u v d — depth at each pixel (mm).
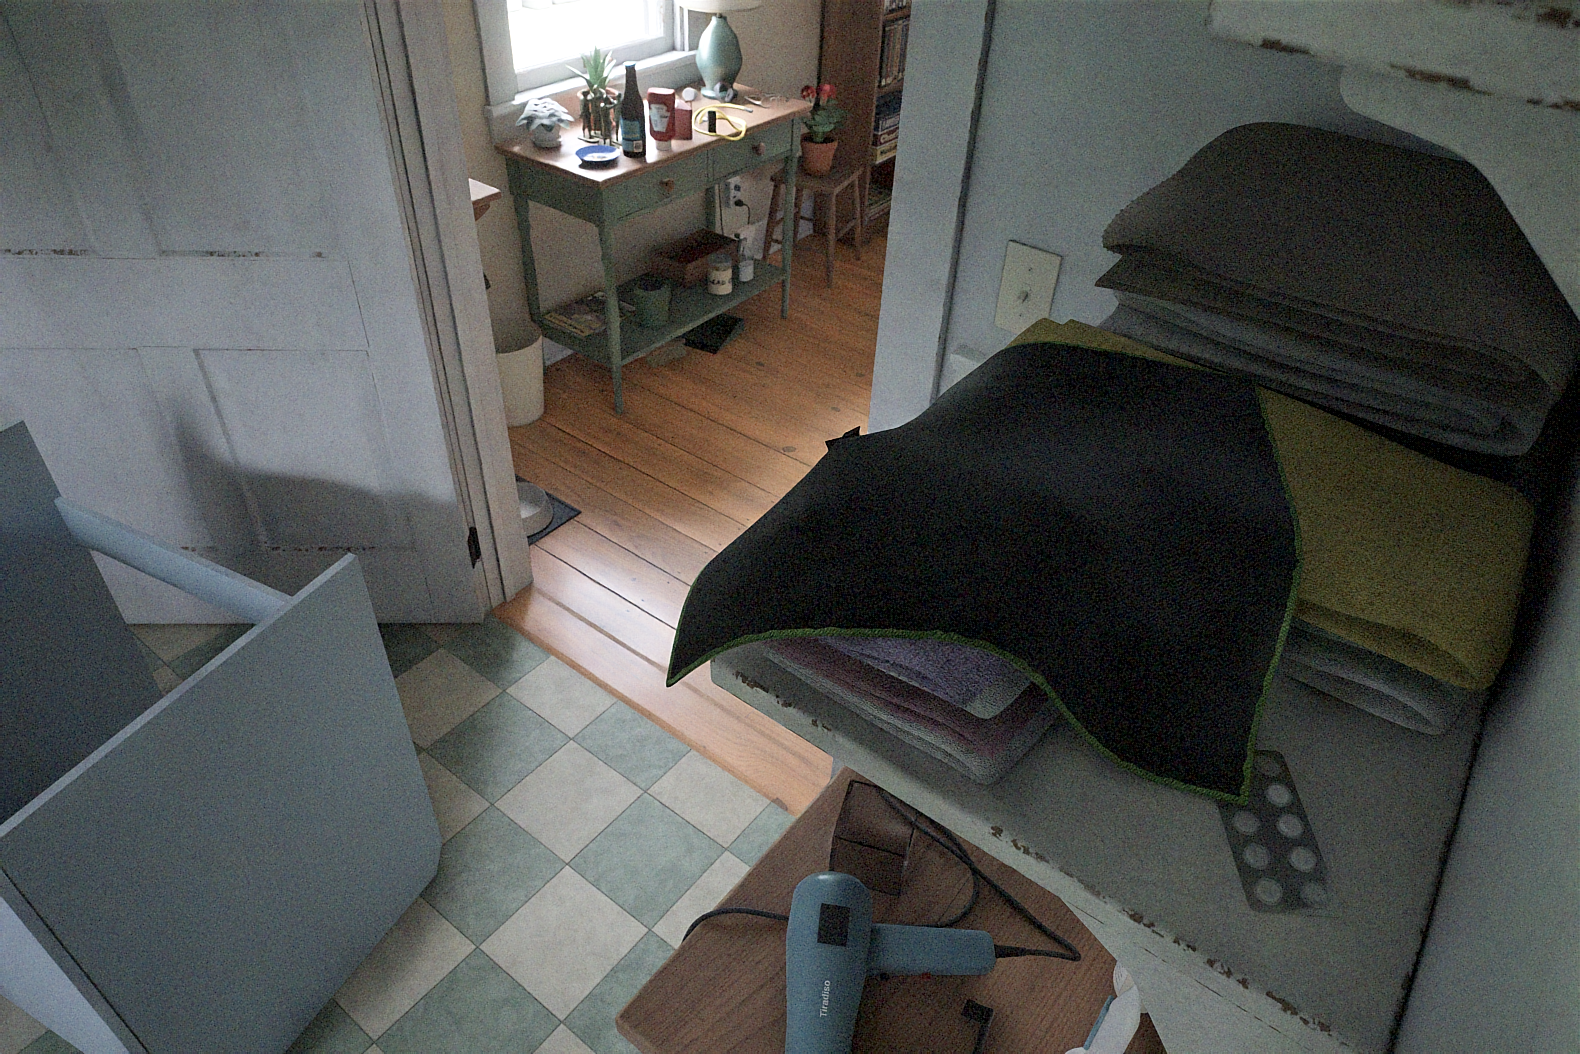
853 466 547
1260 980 419
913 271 1303
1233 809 484
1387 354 647
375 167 1842
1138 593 519
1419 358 640
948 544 494
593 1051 1773
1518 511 587
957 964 975
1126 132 1074
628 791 2203
